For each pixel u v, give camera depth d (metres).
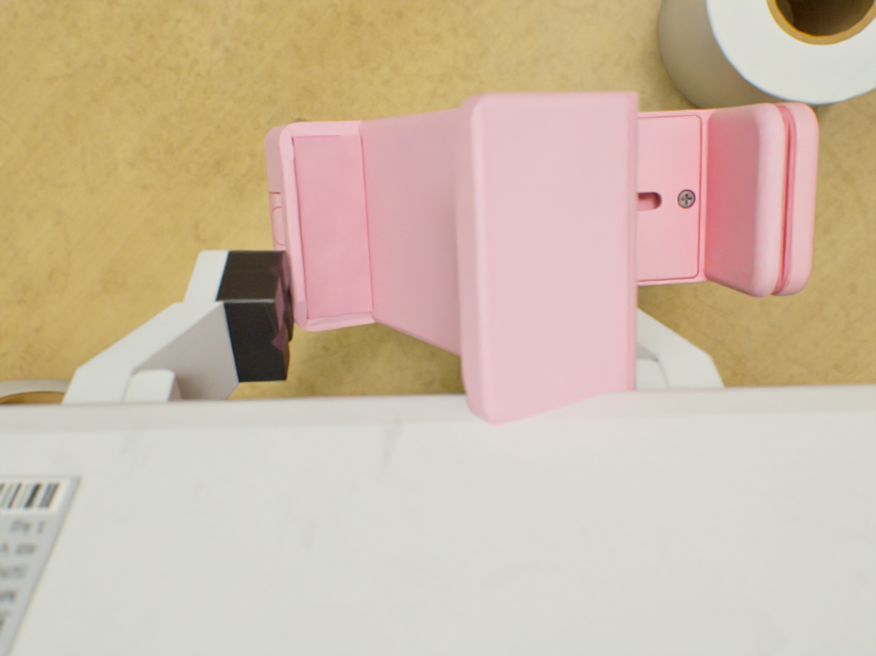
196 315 0.122
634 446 0.092
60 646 0.072
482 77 0.254
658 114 0.172
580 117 0.091
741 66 0.197
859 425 0.095
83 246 0.269
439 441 0.092
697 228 0.177
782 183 0.150
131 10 0.255
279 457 0.089
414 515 0.084
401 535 0.082
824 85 0.197
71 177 0.265
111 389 0.108
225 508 0.084
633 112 0.095
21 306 0.274
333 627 0.074
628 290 0.099
